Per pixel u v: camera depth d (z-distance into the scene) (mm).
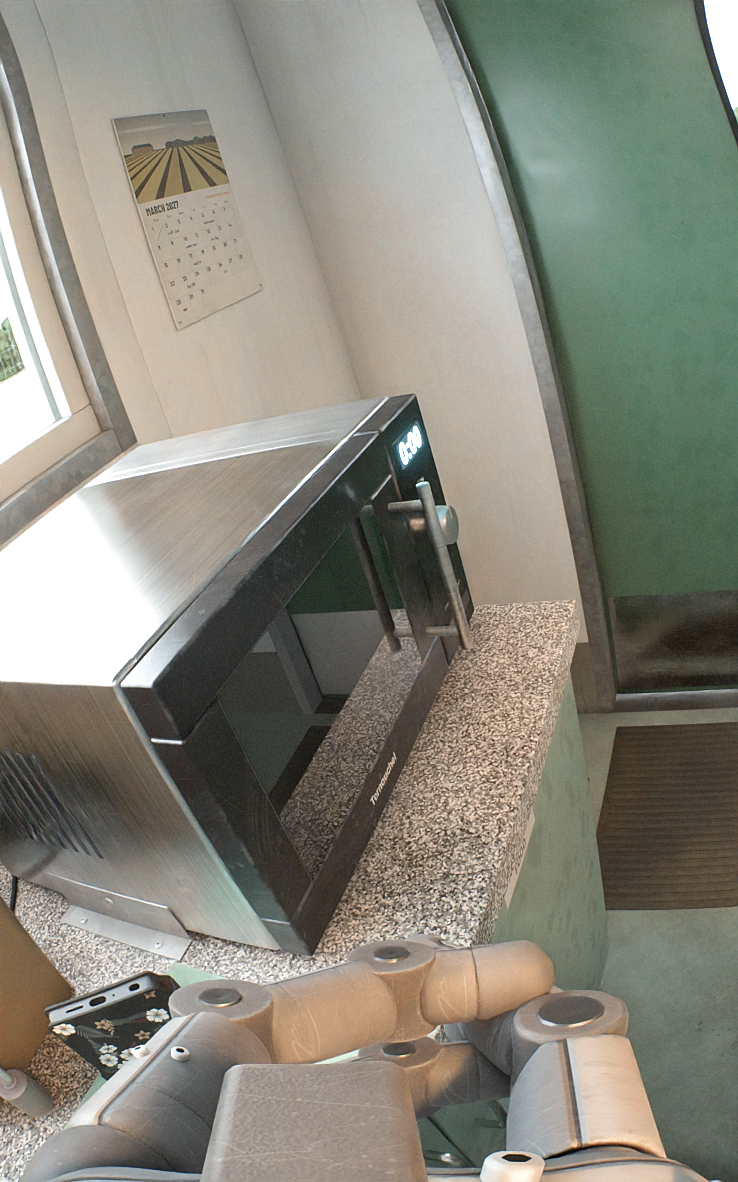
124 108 1032
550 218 1488
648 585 1889
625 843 1650
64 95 896
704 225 1371
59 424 995
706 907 1416
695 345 1531
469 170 1428
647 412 1656
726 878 1458
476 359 1665
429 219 1519
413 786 724
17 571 679
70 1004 369
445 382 1719
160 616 500
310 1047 110
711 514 1729
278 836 531
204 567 550
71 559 657
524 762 710
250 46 1365
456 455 1810
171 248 1174
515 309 1572
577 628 923
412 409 798
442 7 1234
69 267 965
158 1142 67
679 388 1598
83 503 809
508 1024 120
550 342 1631
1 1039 470
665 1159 57
